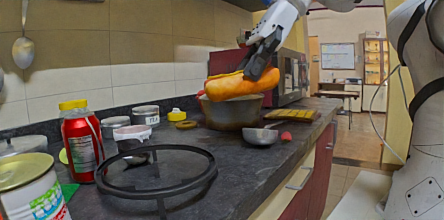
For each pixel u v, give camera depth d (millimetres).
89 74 632
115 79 713
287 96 964
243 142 502
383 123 3787
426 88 218
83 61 610
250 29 1427
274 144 474
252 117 603
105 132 568
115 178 332
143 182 321
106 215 230
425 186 219
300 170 614
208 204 260
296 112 762
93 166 303
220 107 579
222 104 573
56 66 539
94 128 305
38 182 106
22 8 400
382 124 3718
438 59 214
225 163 387
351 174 1952
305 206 759
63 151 354
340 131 3496
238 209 258
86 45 610
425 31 205
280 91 890
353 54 5129
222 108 579
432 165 211
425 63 224
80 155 289
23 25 417
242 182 313
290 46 2102
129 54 747
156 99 869
